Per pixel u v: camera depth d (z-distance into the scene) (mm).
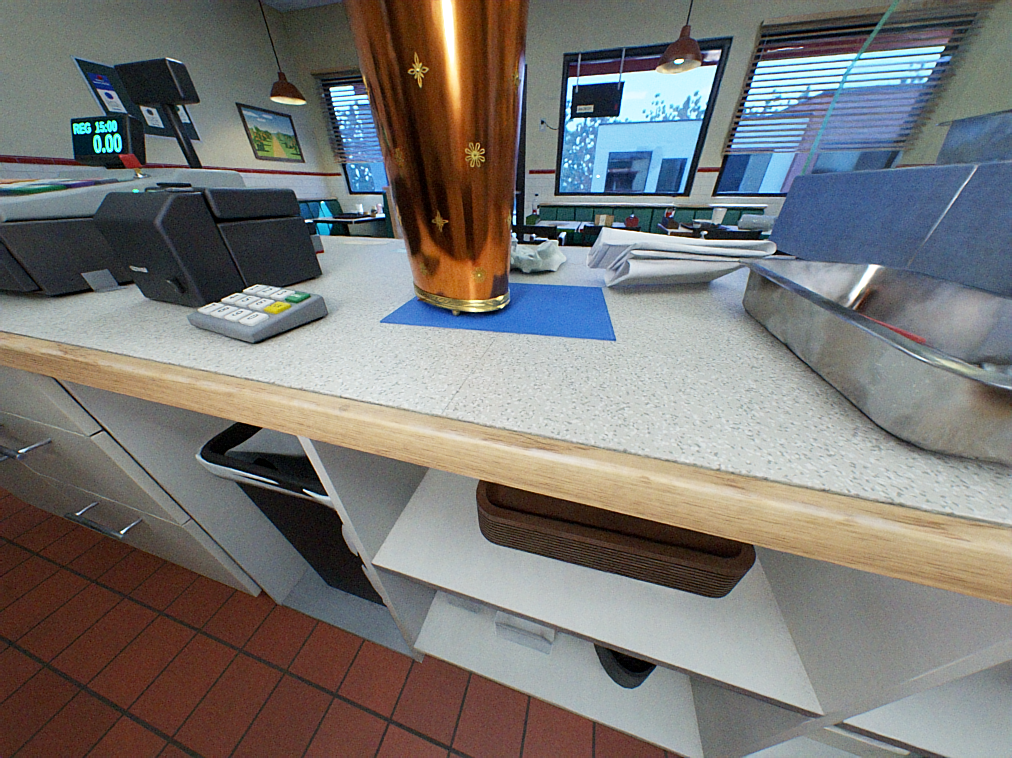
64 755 629
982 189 319
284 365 281
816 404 230
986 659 230
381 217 3472
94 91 2117
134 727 661
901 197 405
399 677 729
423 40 233
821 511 156
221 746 639
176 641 787
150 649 773
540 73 2899
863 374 214
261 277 460
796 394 242
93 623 819
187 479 598
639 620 415
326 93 3439
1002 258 296
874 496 162
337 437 242
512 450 194
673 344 319
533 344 319
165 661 753
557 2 2630
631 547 406
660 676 648
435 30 228
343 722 667
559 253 629
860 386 216
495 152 279
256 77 3061
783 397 238
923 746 321
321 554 724
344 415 224
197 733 654
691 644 393
